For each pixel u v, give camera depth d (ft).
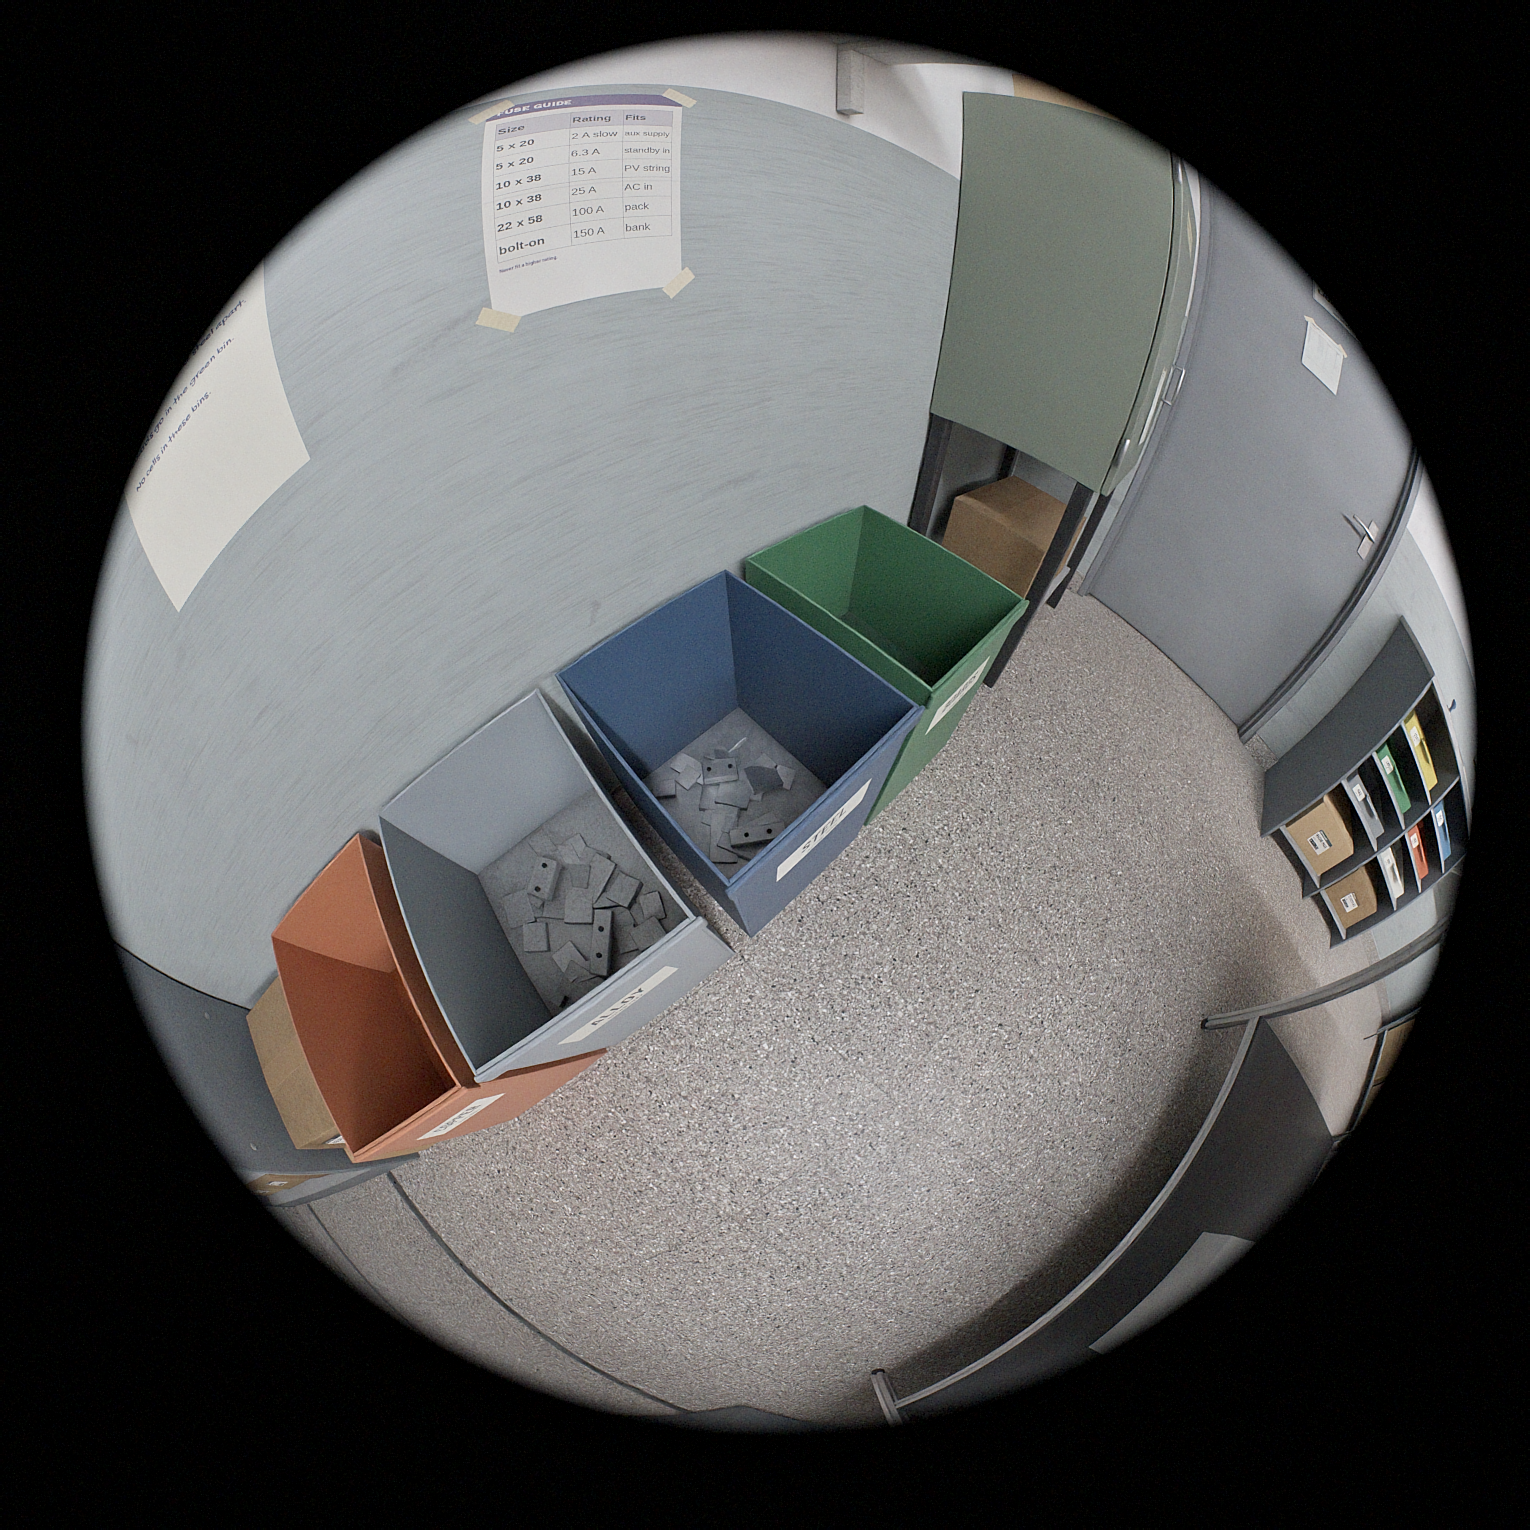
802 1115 1.921
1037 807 3.024
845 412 1.981
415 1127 0.681
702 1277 1.135
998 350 1.738
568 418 1.125
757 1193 1.598
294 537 0.613
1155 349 1.007
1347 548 1.133
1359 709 1.388
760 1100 1.976
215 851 0.606
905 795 3.093
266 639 0.670
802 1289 1.085
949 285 1.582
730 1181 1.645
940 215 1.075
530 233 0.492
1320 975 1.491
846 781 1.475
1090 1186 1.282
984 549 3.175
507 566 1.344
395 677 1.209
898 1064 2.088
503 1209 1.222
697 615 2.160
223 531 0.347
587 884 2.019
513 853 2.131
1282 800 2.506
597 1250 1.175
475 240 0.399
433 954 1.142
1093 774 3.176
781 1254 1.297
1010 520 2.947
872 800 2.318
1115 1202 1.090
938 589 2.490
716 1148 1.779
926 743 2.479
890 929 2.574
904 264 1.328
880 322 1.603
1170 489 2.892
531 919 1.915
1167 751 3.304
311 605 0.783
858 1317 0.855
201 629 0.394
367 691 1.129
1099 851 2.797
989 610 2.281
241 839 0.750
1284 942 1.959
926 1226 1.371
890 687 1.701
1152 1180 1.088
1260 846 2.625
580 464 1.288
